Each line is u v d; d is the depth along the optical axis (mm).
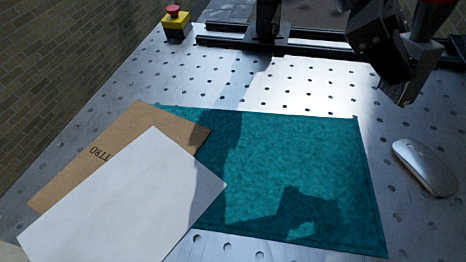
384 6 188
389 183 374
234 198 368
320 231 331
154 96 535
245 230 337
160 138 446
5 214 375
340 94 507
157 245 329
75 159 431
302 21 2136
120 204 366
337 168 392
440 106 471
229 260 318
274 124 459
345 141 425
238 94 524
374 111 472
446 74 530
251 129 454
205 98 522
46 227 355
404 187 369
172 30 670
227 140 440
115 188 382
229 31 700
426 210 345
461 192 359
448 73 532
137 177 392
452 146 411
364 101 491
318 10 2253
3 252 1316
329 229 332
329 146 420
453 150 406
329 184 374
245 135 445
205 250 327
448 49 588
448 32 1439
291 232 332
